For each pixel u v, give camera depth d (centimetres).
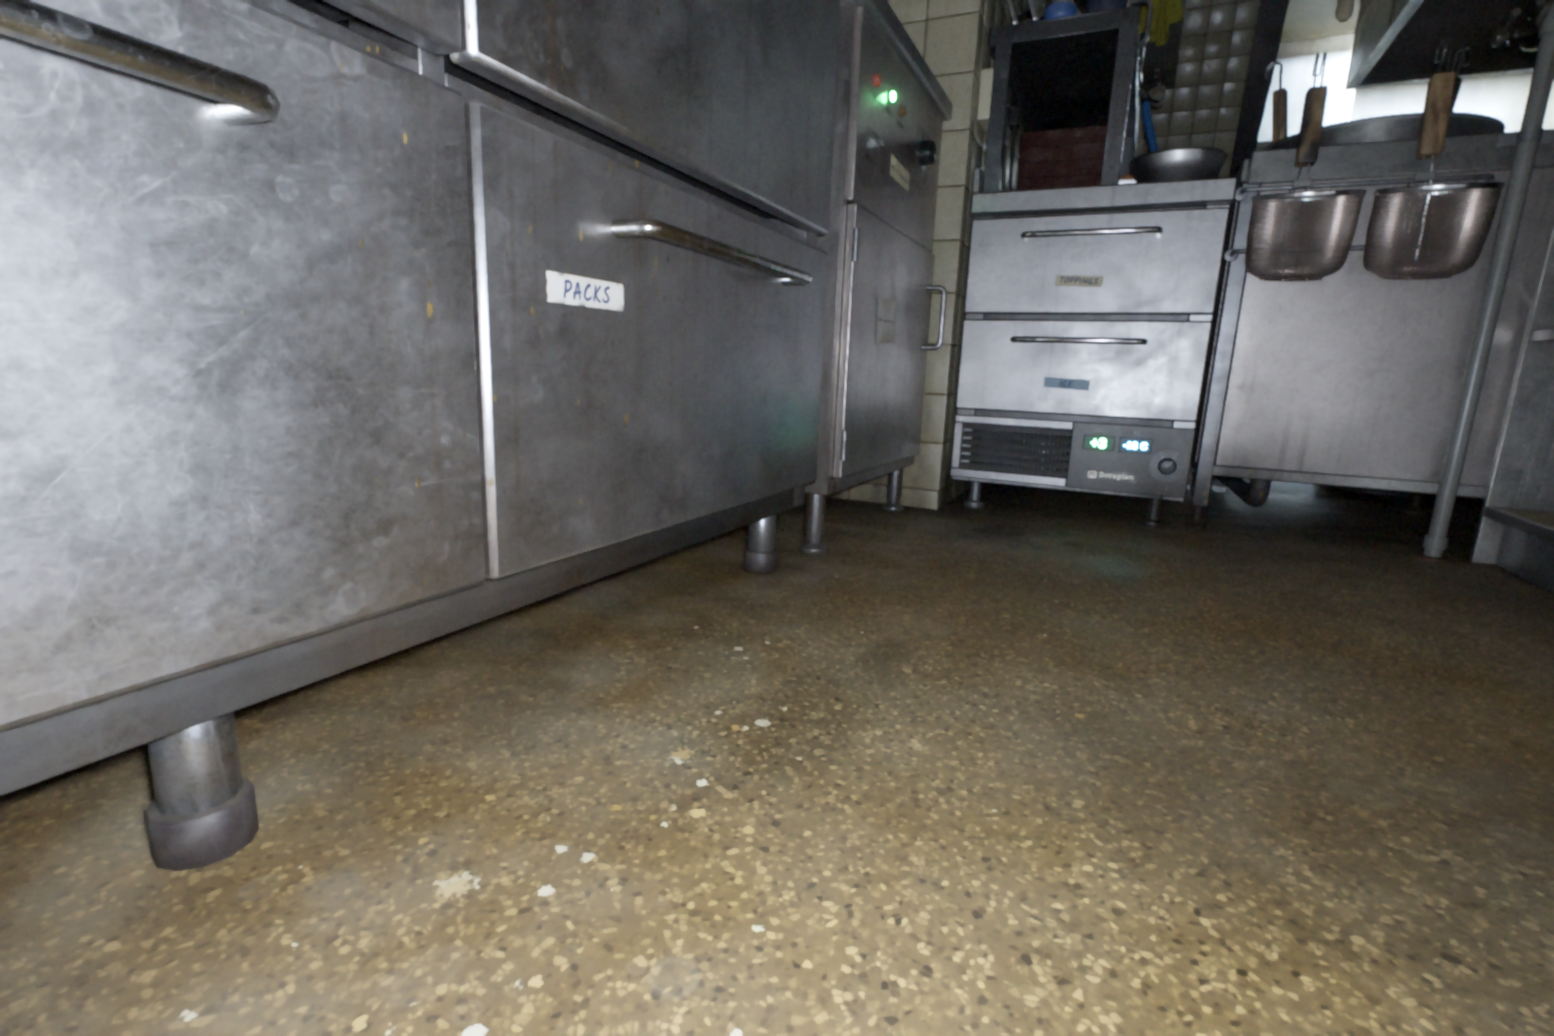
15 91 25.7
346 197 36.6
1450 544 139.9
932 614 86.0
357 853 40.8
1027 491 185.2
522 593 55.3
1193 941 36.8
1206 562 117.3
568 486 54.1
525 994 32.2
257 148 32.8
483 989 32.3
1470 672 74.7
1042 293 140.3
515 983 32.7
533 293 48.6
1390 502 192.0
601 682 64.0
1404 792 51.5
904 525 136.7
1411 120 130.7
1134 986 33.9
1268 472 137.6
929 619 84.2
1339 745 58.0
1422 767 55.1
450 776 48.7
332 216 36.1
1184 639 81.0
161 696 34.6
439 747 52.2
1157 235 129.8
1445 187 105.0
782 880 40.0
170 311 30.6
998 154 142.1
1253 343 134.9
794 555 111.0
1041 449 146.5
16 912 35.6
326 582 38.2
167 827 38.2
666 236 55.1
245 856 40.2
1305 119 121.8
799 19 77.8
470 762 50.5
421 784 47.6
